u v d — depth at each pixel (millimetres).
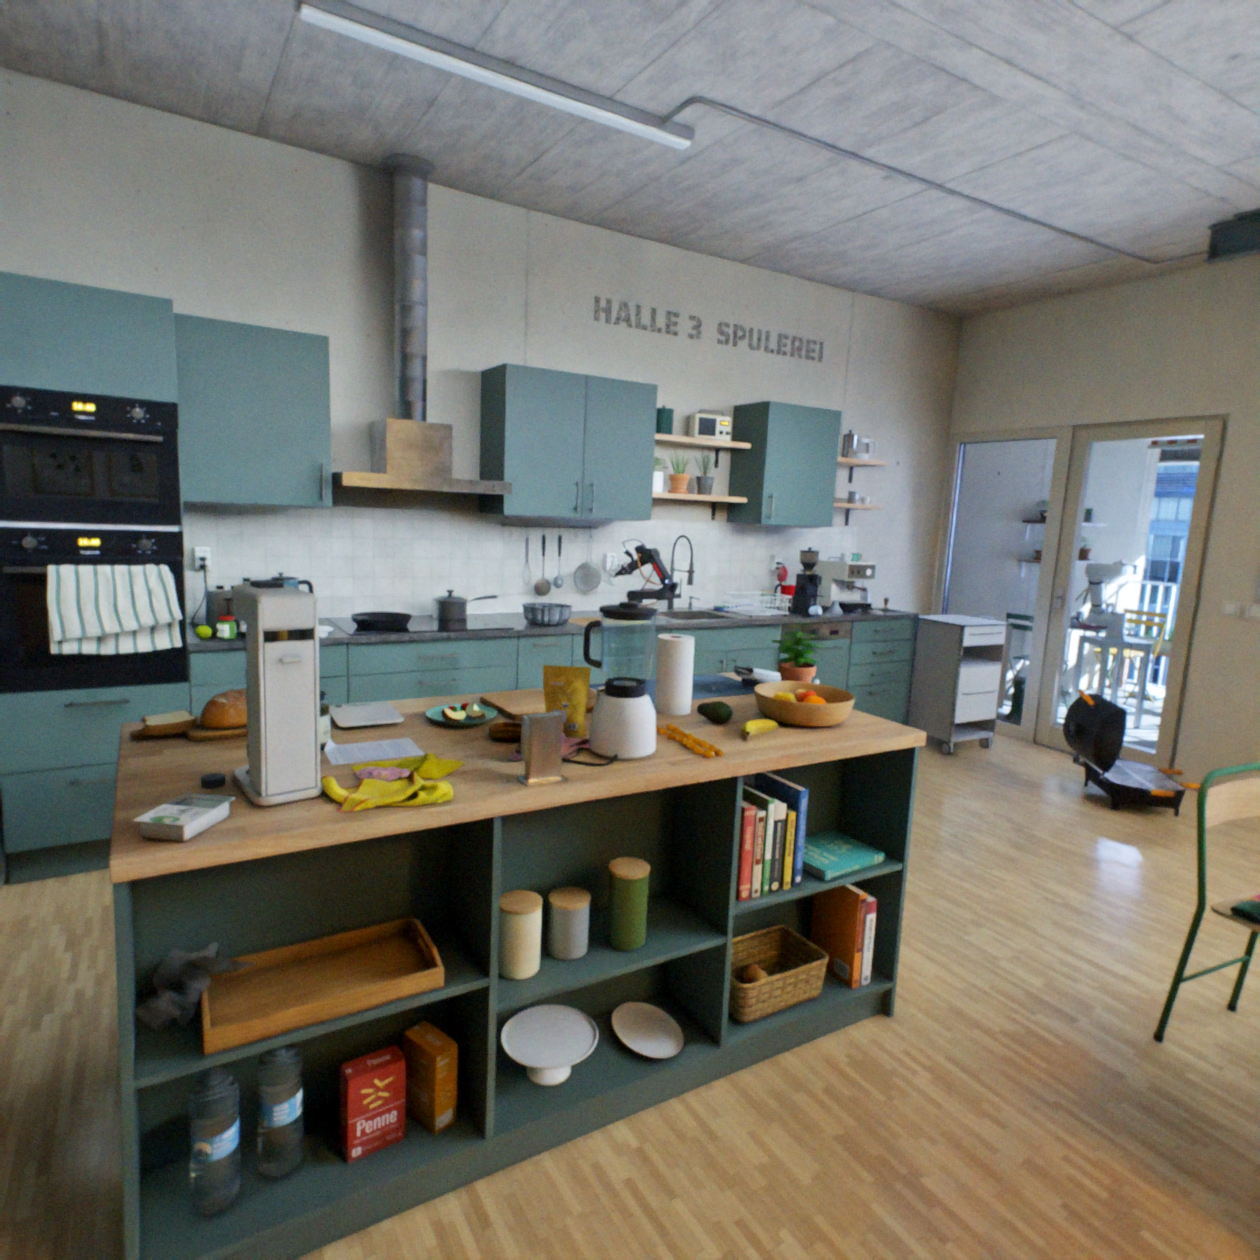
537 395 4041
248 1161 1712
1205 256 4567
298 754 1581
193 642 3190
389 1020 1914
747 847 2107
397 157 3666
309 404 3508
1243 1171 1981
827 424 5070
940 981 2693
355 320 3879
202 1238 1540
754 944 2459
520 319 4298
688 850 2217
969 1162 1949
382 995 1624
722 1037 2124
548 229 4304
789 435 4924
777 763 2055
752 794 2179
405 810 1573
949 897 3295
